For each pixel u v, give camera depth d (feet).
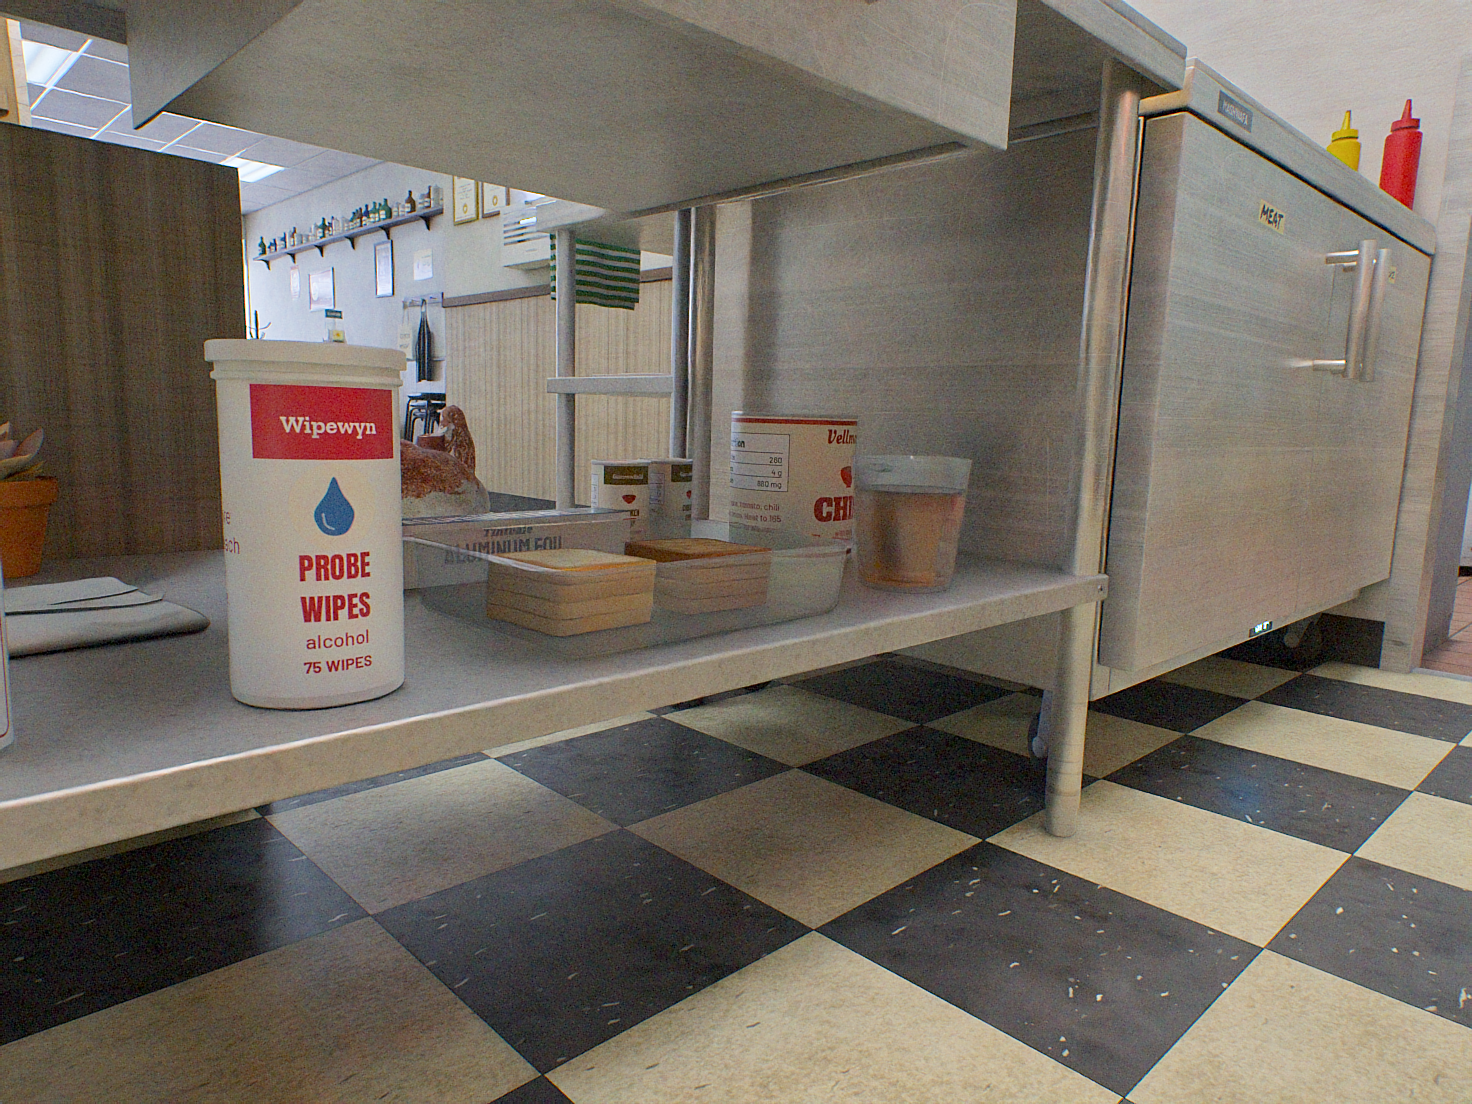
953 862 3.527
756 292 5.098
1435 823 4.039
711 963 2.830
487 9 1.961
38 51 25.252
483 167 3.221
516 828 3.705
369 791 4.025
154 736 1.601
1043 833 3.803
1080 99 3.682
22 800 1.343
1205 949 2.996
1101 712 5.448
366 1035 2.469
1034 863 3.540
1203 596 4.204
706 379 5.102
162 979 2.689
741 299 5.183
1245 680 6.253
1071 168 3.805
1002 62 2.646
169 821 1.471
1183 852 3.676
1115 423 3.759
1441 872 3.588
